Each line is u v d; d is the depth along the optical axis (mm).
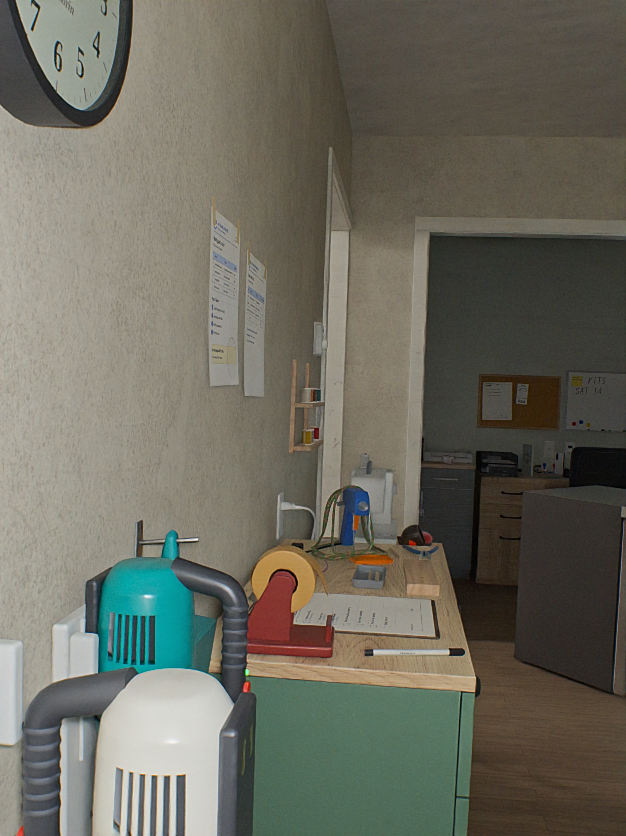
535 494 3665
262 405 1728
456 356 5824
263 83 1587
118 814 473
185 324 1096
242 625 729
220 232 1272
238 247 1412
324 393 2948
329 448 4083
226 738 456
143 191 899
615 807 2404
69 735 707
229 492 1426
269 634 1119
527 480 5168
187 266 1094
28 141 620
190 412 1141
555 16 2649
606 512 3357
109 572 738
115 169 810
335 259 4046
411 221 4008
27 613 652
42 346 663
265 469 1799
